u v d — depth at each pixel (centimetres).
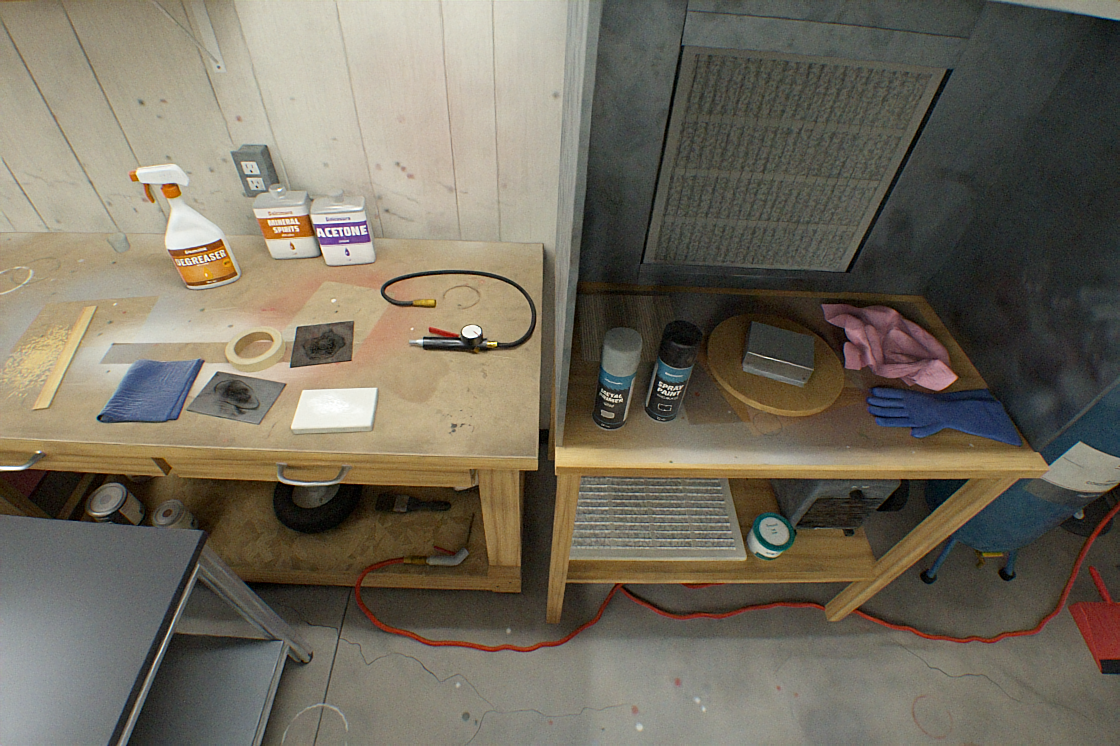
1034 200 98.2
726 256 121.8
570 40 81.1
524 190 127.0
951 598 166.6
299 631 151.0
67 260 123.5
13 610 82.0
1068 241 91.1
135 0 95.6
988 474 95.1
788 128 100.4
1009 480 100.8
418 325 113.3
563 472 92.1
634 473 92.6
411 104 111.9
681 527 144.1
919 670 151.0
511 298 121.0
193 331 108.6
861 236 118.3
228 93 109.1
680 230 117.1
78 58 102.4
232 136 115.9
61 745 69.9
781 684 147.7
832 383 103.7
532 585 164.8
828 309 122.0
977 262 112.5
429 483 105.0
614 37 88.7
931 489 168.0
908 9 84.9
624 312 118.9
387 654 148.4
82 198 125.7
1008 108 96.4
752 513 150.4
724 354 107.8
